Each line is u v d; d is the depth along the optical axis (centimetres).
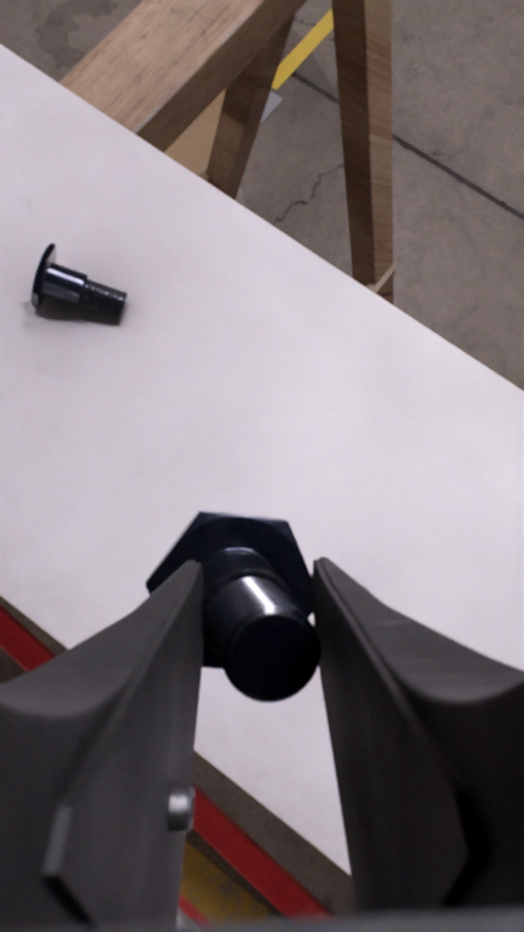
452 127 140.4
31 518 41.6
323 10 147.1
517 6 149.0
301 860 104.5
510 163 138.6
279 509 42.3
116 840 6.8
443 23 147.2
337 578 12.1
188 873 103.5
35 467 42.5
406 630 9.2
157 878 9.2
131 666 8.1
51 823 5.2
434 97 142.2
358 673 9.3
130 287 45.9
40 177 47.9
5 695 7.0
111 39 53.6
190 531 15.8
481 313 129.6
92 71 52.8
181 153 136.6
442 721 5.9
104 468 42.6
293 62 143.3
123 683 7.5
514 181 137.5
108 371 44.3
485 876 5.1
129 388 44.0
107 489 42.2
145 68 53.0
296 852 104.7
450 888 5.7
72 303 45.4
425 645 8.6
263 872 85.2
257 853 85.7
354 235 93.0
